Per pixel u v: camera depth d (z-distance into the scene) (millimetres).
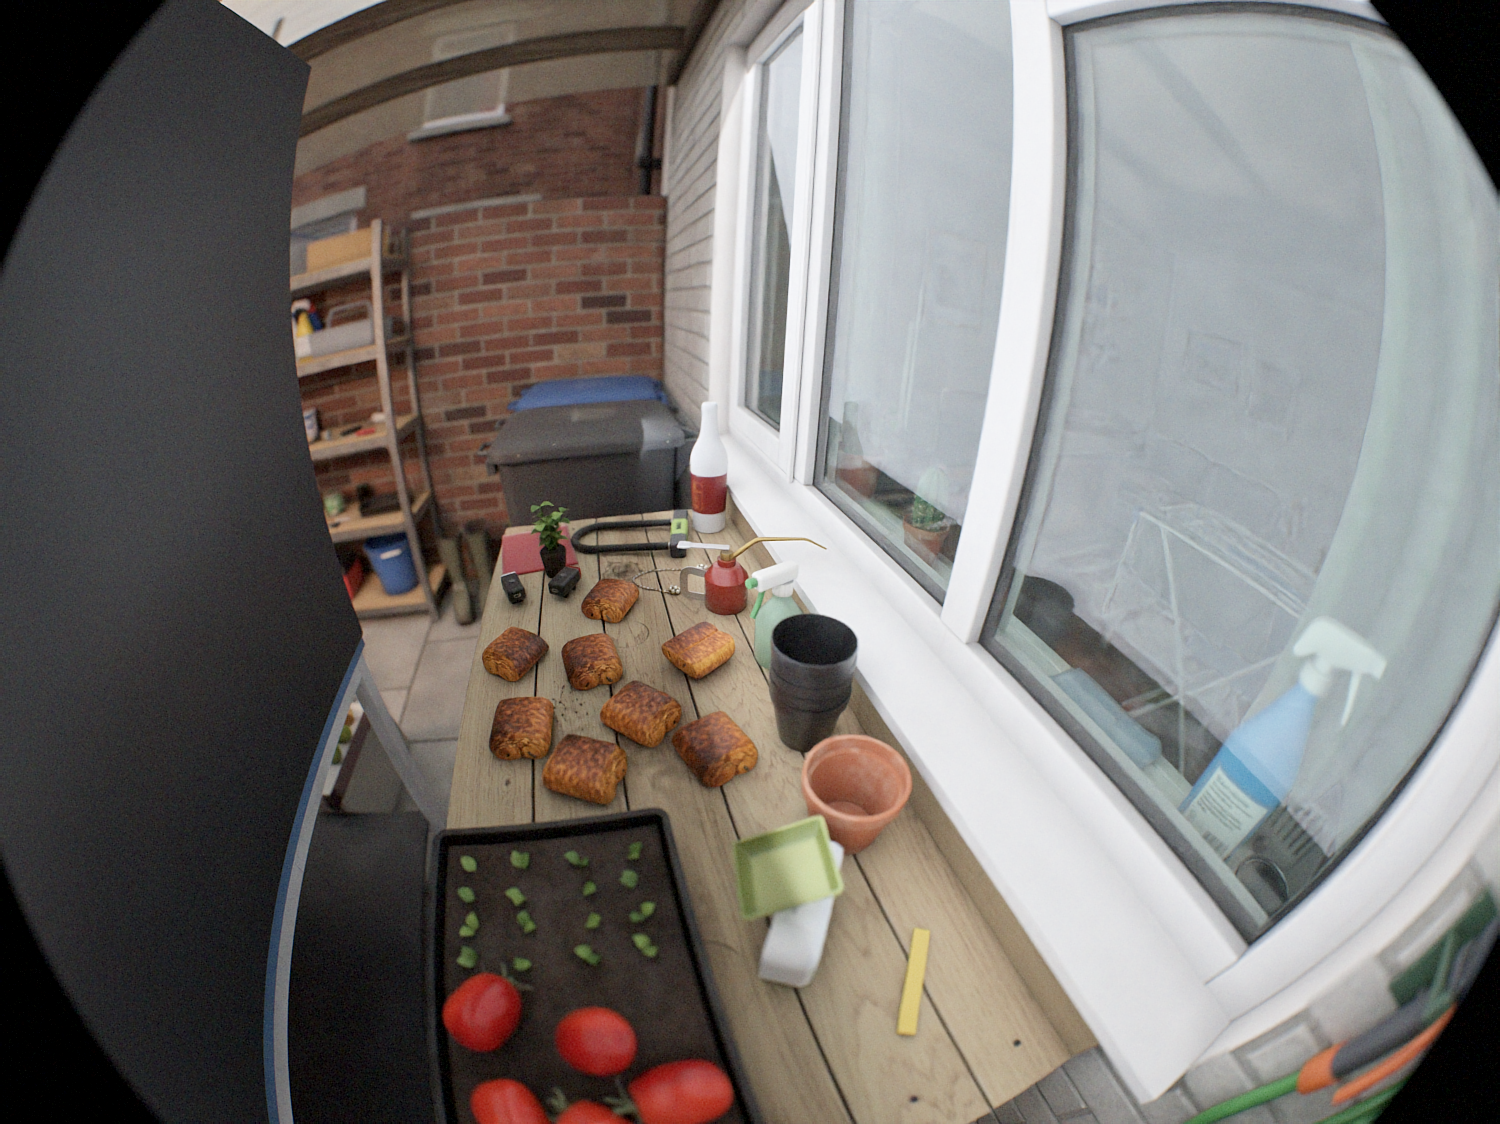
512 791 526
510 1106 176
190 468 312
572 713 651
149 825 164
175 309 232
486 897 366
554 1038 264
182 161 139
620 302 2056
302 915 657
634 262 1986
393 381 1846
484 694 660
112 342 141
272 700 457
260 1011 189
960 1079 266
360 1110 324
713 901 439
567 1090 225
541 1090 220
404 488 1775
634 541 1100
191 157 151
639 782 565
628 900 392
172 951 115
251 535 450
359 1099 347
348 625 736
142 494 228
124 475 196
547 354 2059
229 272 319
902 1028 313
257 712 415
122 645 187
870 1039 313
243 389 410
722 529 1167
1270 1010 128
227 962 186
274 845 367
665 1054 269
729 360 1382
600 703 673
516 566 974
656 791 556
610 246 1916
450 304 1792
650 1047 273
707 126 1172
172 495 281
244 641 414
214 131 166
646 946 352
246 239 333
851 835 455
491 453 1167
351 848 868
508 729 563
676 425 1360
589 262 1923
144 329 187
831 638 618
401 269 1618
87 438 132
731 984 362
